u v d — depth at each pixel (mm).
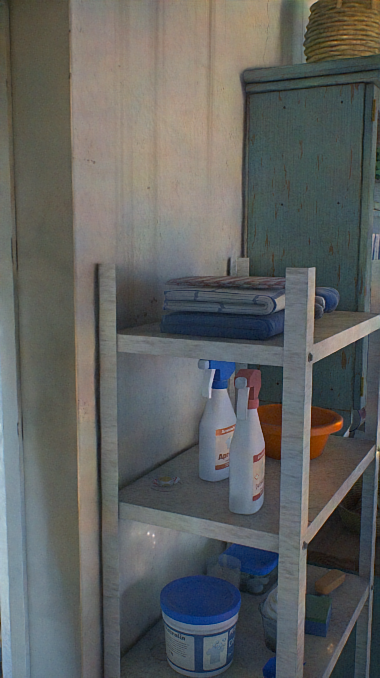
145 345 1131
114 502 1197
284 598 1067
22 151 1119
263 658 1304
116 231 1212
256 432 1137
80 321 1134
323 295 1463
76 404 1134
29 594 1239
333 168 1590
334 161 1587
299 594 1058
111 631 1237
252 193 1689
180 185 1415
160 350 1119
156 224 1337
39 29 1073
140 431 1336
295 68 1571
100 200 1161
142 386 1331
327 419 1497
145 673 1257
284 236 1666
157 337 1119
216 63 1526
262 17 1744
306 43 1822
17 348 1169
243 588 1568
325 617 1379
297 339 1003
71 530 1174
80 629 1193
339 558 1687
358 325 1312
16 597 1238
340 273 1614
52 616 1220
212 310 1118
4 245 1146
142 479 1310
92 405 1181
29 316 1156
